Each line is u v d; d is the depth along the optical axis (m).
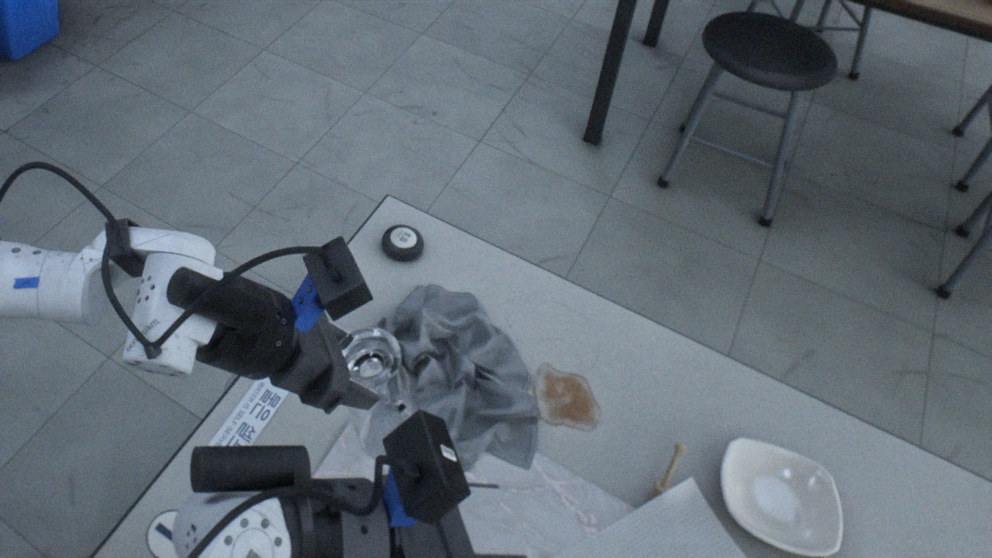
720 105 3.019
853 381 2.187
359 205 2.624
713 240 2.541
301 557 0.735
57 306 0.891
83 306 0.887
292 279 2.404
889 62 3.228
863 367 2.219
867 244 2.539
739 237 2.551
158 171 2.721
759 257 2.494
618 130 2.909
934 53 3.276
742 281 2.426
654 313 2.337
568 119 2.948
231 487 0.756
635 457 1.216
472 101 3.013
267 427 1.241
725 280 2.428
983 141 2.896
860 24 3.087
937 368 2.220
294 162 2.763
